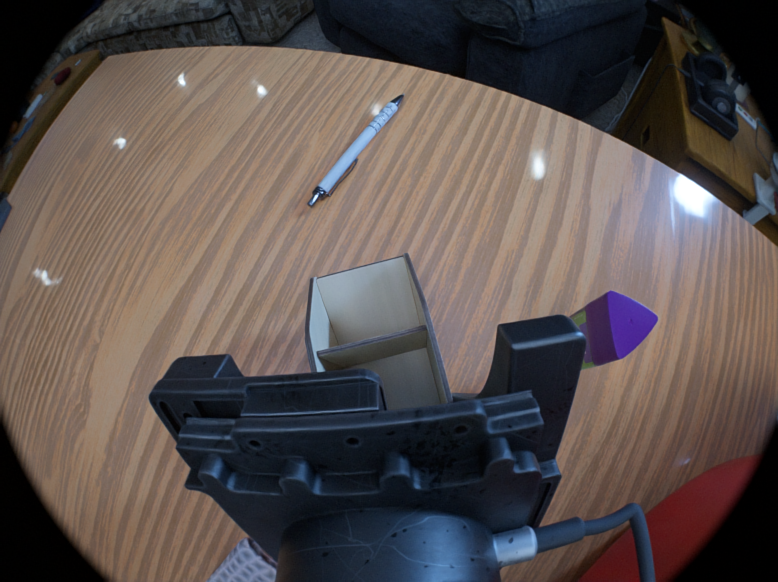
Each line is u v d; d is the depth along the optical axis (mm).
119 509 209
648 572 57
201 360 86
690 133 441
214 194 291
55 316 275
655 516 151
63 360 257
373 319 224
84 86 432
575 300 235
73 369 253
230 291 260
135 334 258
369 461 66
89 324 266
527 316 235
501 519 72
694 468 181
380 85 312
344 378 73
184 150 315
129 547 196
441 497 65
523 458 65
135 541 199
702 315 218
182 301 262
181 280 268
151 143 328
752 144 428
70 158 356
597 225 250
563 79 759
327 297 216
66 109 418
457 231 258
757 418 179
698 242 237
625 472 192
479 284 245
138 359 250
